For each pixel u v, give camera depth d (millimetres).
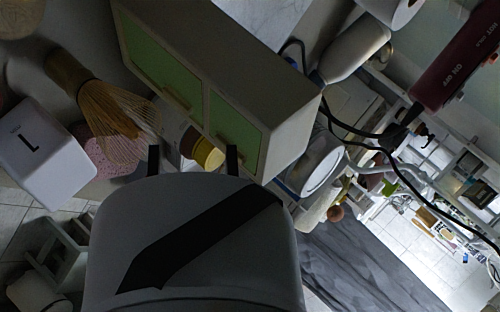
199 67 369
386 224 4325
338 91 1416
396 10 635
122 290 113
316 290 3901
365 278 3710
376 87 1711
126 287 113
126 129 383
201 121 430
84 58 425
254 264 131
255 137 378
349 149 1479
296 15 623
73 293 2197
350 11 744
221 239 122
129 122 395
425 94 489
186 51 374
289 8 598
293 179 513
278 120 356
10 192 1662
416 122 1362
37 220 1887
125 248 132
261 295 114
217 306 108
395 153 1878
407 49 1150
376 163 1608
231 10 517
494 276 3745
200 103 407
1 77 377
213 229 124
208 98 388
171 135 524
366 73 1472
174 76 409
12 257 1940
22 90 401
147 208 136
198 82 384
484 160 1266
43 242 2025
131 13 386
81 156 420
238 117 377
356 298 3712
